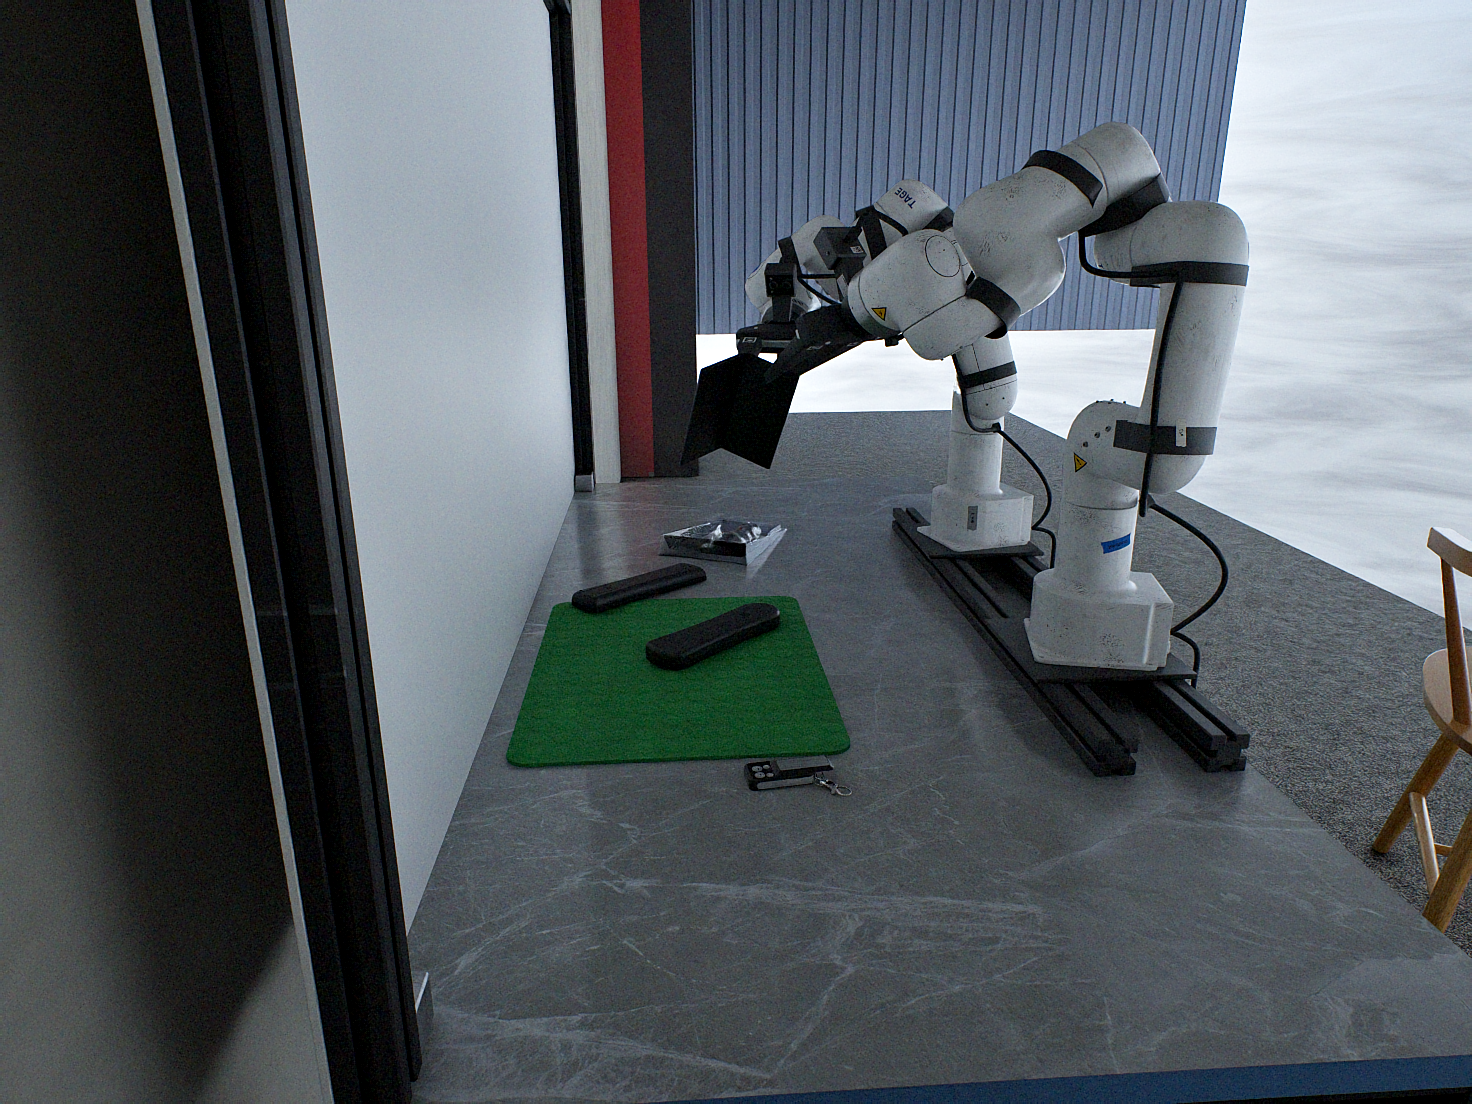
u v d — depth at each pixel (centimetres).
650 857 80.7
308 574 46.5
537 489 146.9
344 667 48.1
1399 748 262.5
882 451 651.2
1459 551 160.5
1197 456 92.3
